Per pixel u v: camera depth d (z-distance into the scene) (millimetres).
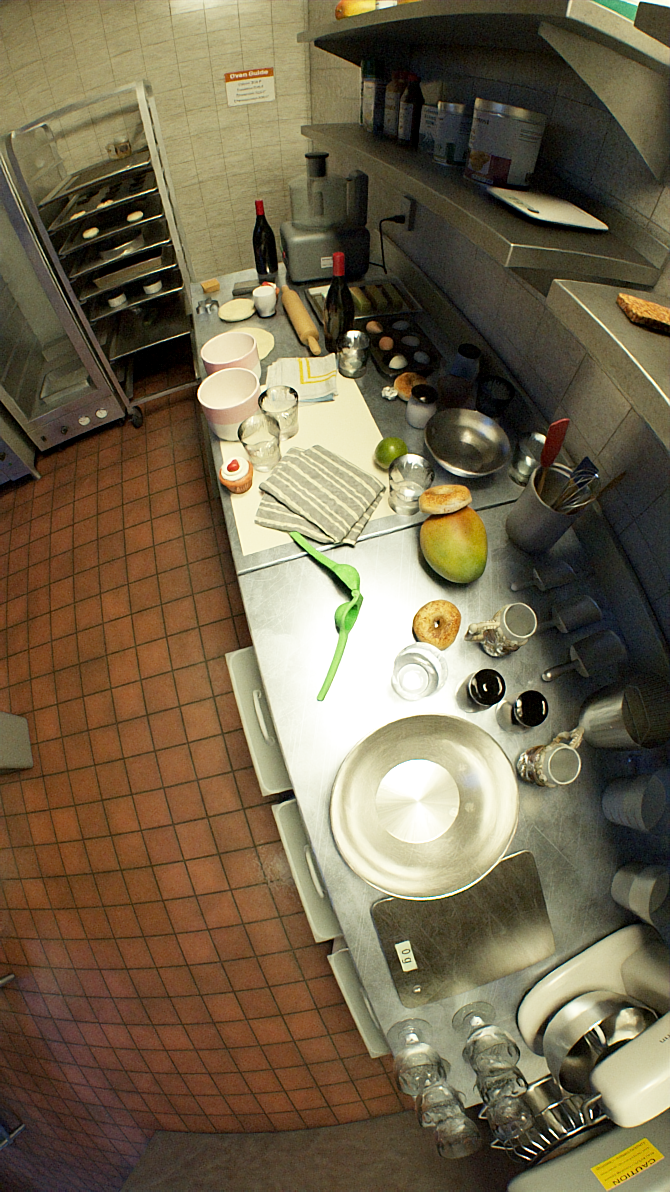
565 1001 505
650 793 602
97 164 1007
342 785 625
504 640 673
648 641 709
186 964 1244
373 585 815
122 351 1659
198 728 1580
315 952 1291
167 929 1294
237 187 1503
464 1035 520
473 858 601
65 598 1752
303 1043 1131
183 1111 920
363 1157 712
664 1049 264
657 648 687
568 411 769
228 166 1363
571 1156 275
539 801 681
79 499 1938
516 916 590
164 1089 969
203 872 1389
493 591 815
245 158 1345
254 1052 1102
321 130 661
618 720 590
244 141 1244
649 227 365
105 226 1131
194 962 1250
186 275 1374
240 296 1164
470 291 908
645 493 642
